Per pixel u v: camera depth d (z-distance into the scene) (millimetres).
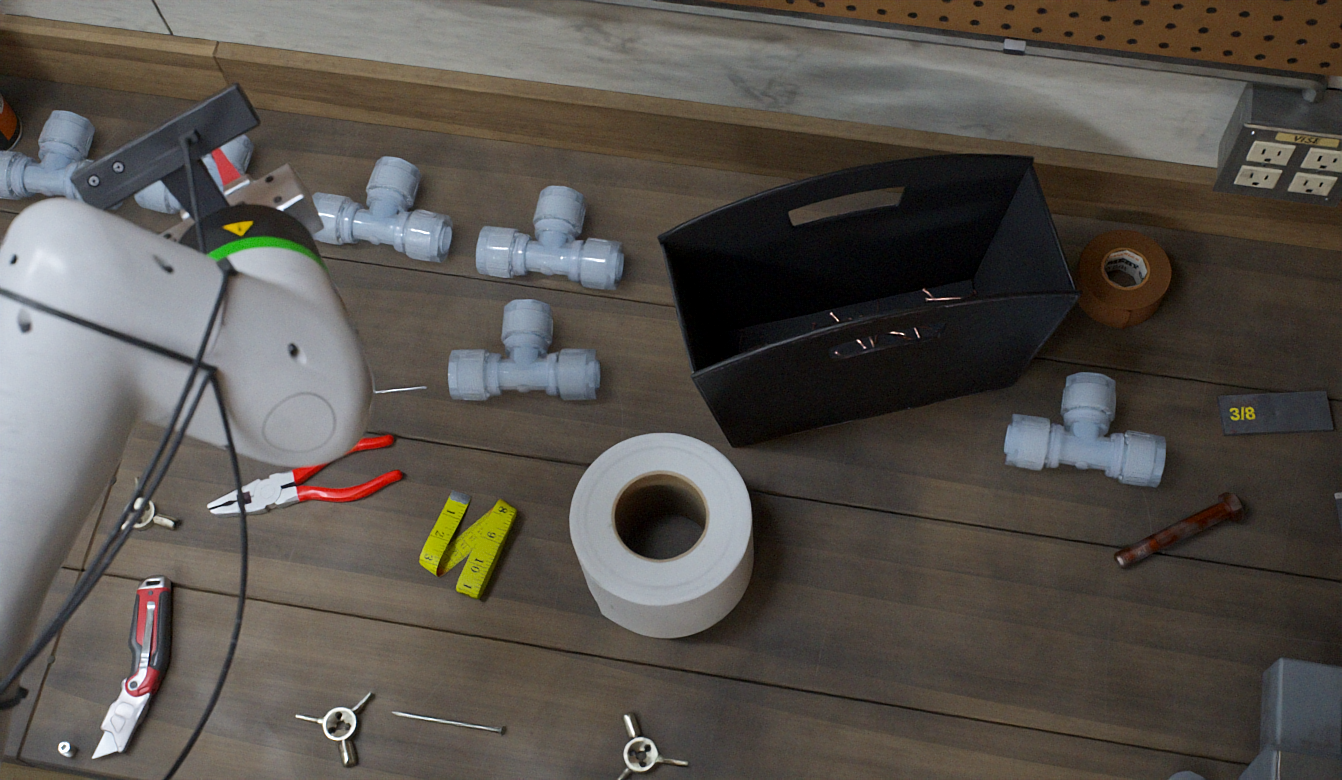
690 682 1424
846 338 1327
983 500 1480
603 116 1580
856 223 1432
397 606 1463
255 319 951
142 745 1422
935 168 1379
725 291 1489
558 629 1448
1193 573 1444
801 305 1543
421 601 1464
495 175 1642
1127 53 1355
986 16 1328
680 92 1553
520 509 1496
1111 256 1539
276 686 1439
